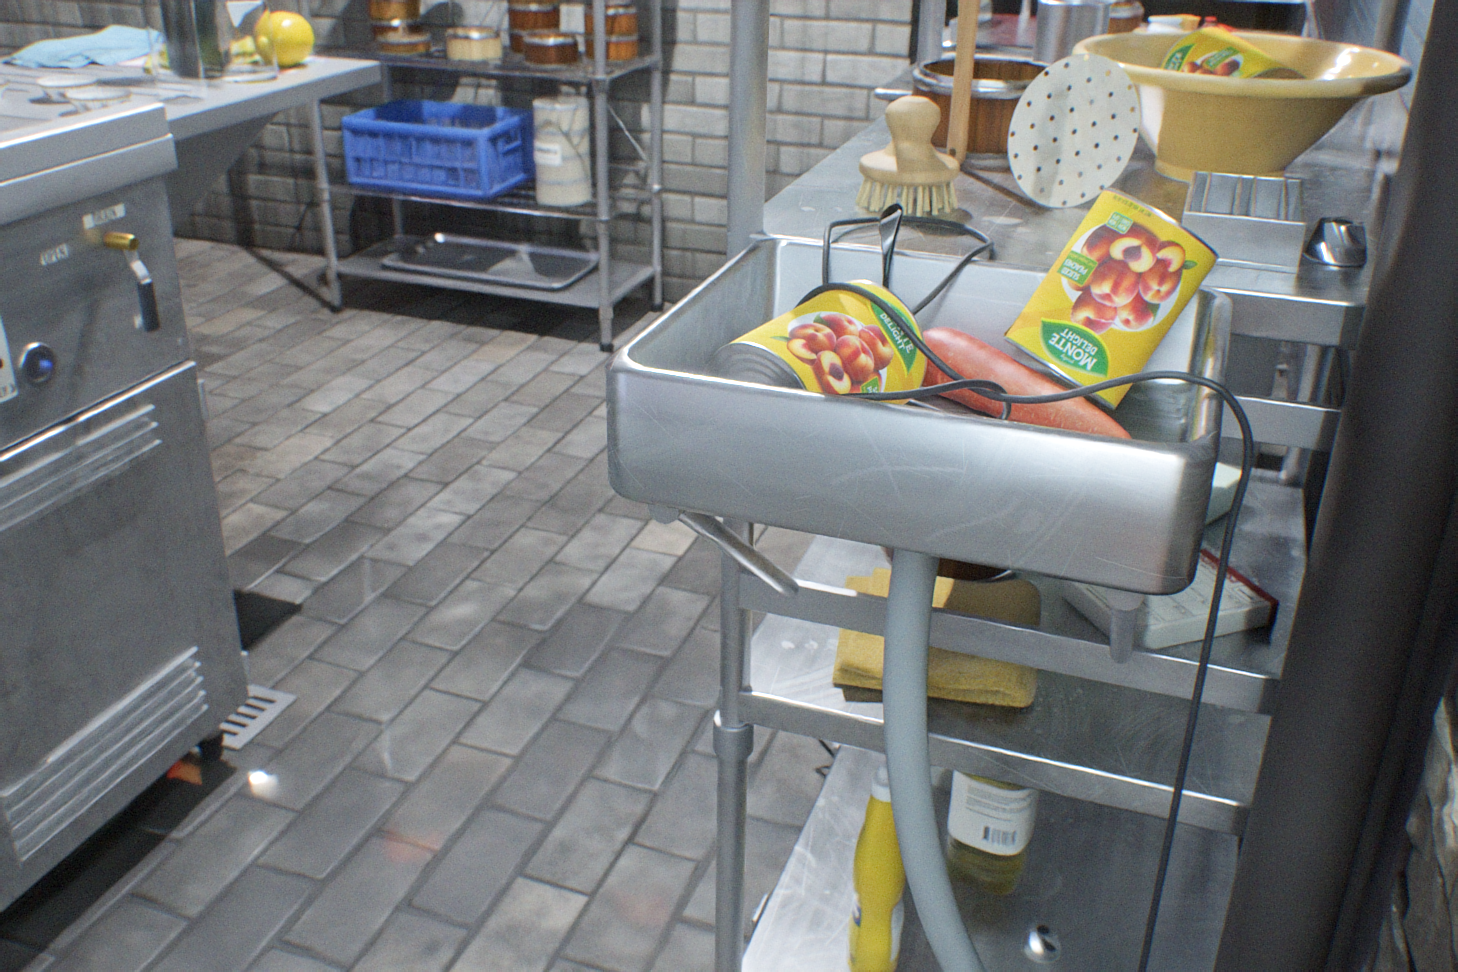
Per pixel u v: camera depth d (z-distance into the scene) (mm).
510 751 1923
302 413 2983
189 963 1563
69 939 1594
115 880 1682
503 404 3040
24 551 1451
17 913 1630
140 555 1619
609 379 693
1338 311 813
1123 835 1476
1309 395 1400
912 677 835
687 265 3614
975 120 1121
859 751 1603
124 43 2046
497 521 2542
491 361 3286
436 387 3130
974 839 1371
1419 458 707
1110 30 2047
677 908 1653
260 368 3217
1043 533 638
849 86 3277
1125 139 989
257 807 1805
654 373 680
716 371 707
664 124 3477
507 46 3469
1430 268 670
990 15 2358
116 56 1987
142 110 1505
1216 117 995
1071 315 759
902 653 828
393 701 2024
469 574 2369
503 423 2948
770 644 1146
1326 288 831
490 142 3299
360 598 2288
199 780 1854
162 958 1571
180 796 1824
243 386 3117
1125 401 818
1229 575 1215
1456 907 630
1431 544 732
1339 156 1160
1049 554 641
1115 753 1018
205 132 1836
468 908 1646
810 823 1487
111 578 1579
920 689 841
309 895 1665
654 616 2249
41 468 1448
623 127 3465
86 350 1499
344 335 3429
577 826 1781
